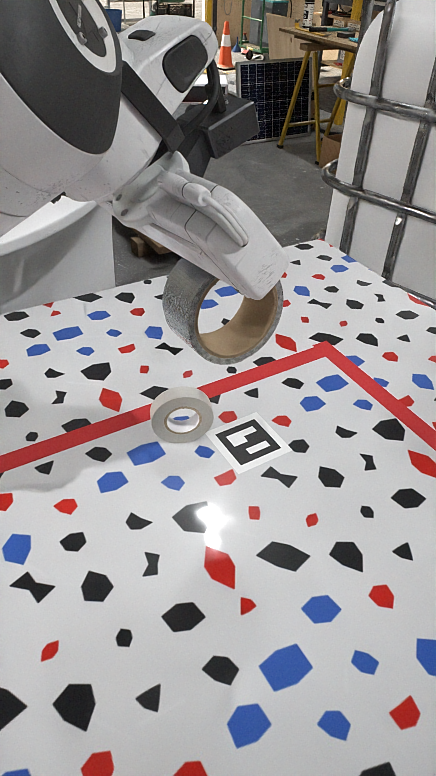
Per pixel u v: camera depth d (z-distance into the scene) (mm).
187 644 477
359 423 701
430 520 588
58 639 475
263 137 4228
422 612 508
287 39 4348
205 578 526
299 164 3879
